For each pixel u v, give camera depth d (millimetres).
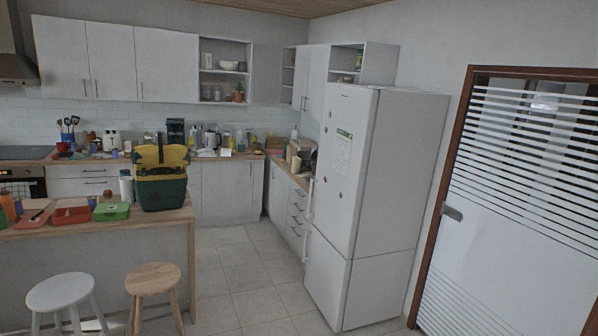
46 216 1930
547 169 1627
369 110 1903
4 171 2811
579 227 1510
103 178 3166
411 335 2509
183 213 2152
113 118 3537
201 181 3572
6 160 2828
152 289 1814
